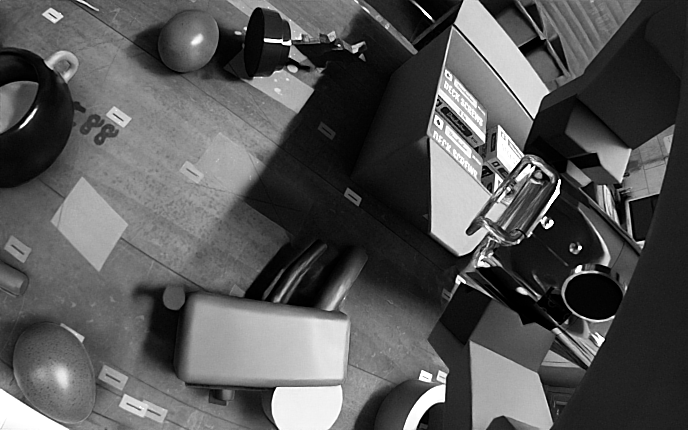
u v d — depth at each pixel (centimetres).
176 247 26.1
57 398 14.6
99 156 23.5
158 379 22.9
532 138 5.9
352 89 41.3
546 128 5.5
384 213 39.8
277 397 24.7
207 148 29.3
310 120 36.6
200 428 23.7
